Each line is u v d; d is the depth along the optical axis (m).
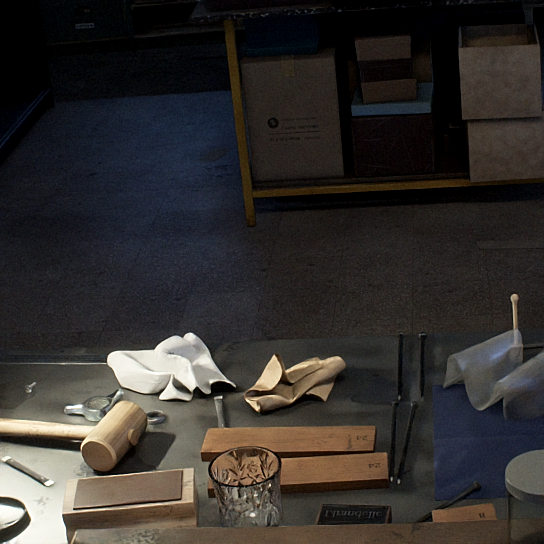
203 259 4.695
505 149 4.631
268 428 1.856
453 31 5.126
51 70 7.314
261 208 5.087
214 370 2.048
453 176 4.793
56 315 4.390
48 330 4.291
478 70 4.480
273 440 1.826
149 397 2.002
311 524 1.661
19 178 5.694
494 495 1.675
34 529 1.705
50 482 1.800
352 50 4.930
